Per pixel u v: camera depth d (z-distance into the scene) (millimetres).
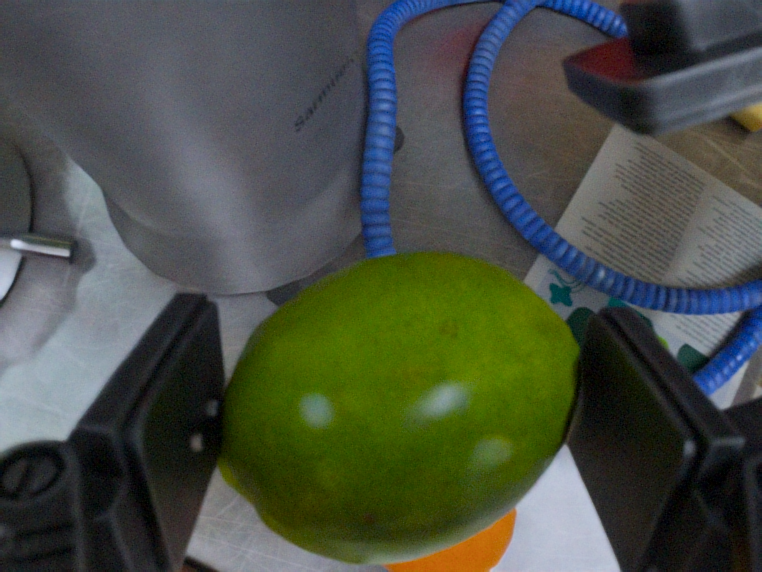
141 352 73
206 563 228
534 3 293
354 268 94
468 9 316
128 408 62
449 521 77
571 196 279
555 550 229
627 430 78
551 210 277
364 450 73
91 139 145
